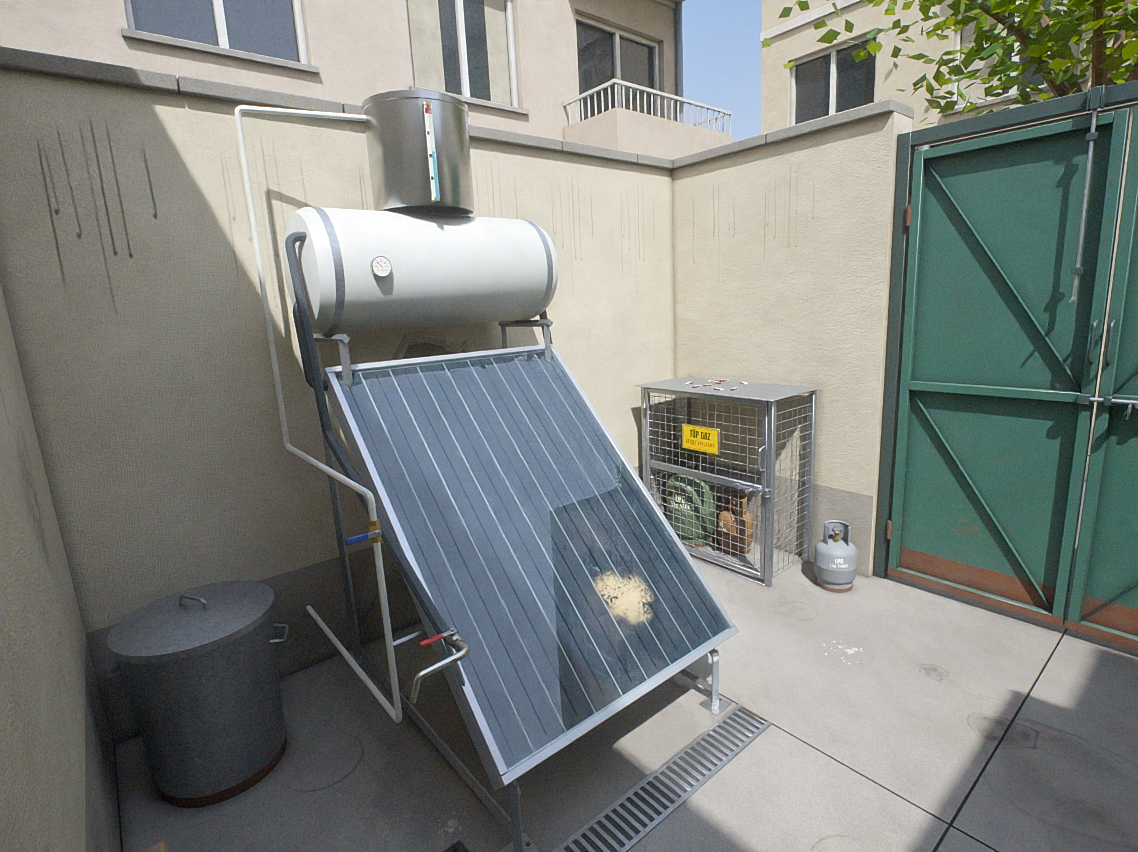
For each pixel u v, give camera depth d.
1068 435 2.340
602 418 3.432
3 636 0.897
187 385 2.086
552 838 1.631
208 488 2.169
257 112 1.986
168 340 2.032
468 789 1.814
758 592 2.933
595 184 3.179
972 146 2.395
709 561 3.296
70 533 1.922
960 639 2.452
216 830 1.703
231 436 2.197
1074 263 2.236
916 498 2.837
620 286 3.394
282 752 1.985
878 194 2.674
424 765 1.919
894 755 1.859
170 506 2.097
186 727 1.716
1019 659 2.298
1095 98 2.063
